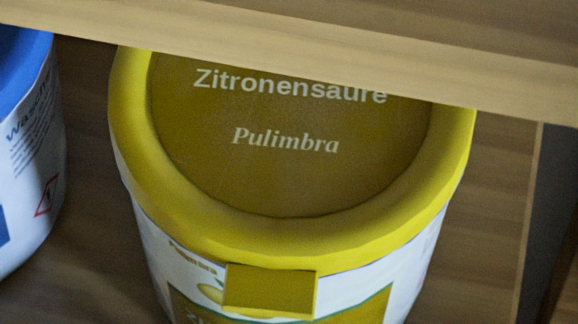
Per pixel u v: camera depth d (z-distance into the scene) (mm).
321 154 443
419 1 289
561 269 737
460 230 539
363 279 450
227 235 429
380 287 464
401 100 451
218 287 457
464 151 442
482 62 284
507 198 546
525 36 285
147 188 437
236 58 299
